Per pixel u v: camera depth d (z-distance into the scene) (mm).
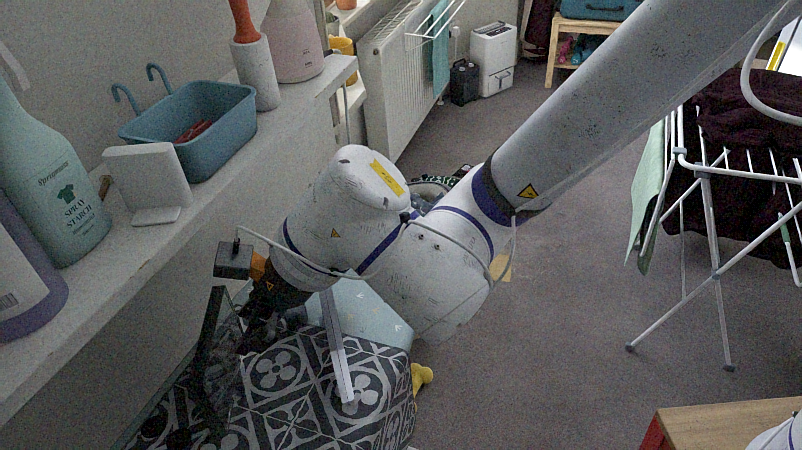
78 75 656
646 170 1724
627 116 464
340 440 763
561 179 545
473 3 3188
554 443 1625
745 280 2079
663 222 2168
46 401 701
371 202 559
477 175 631
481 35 3113
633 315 1977
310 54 845
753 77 1660
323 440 764
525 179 562
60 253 542
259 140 731
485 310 2030
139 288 553
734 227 2045
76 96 659
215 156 663
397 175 617
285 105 805
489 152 2857
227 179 663
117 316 782
